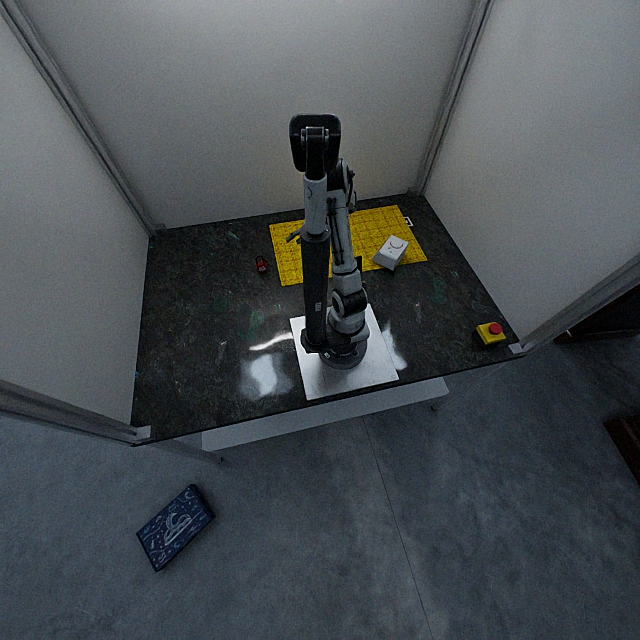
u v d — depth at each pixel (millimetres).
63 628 1246
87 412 658
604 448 1615
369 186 1371
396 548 1387
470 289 1143
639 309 1630
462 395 1769
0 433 1655
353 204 792
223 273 1185
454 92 1063
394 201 1421
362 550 1383
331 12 839
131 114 936
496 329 959
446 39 955
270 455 1596
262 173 1200
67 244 759
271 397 922
